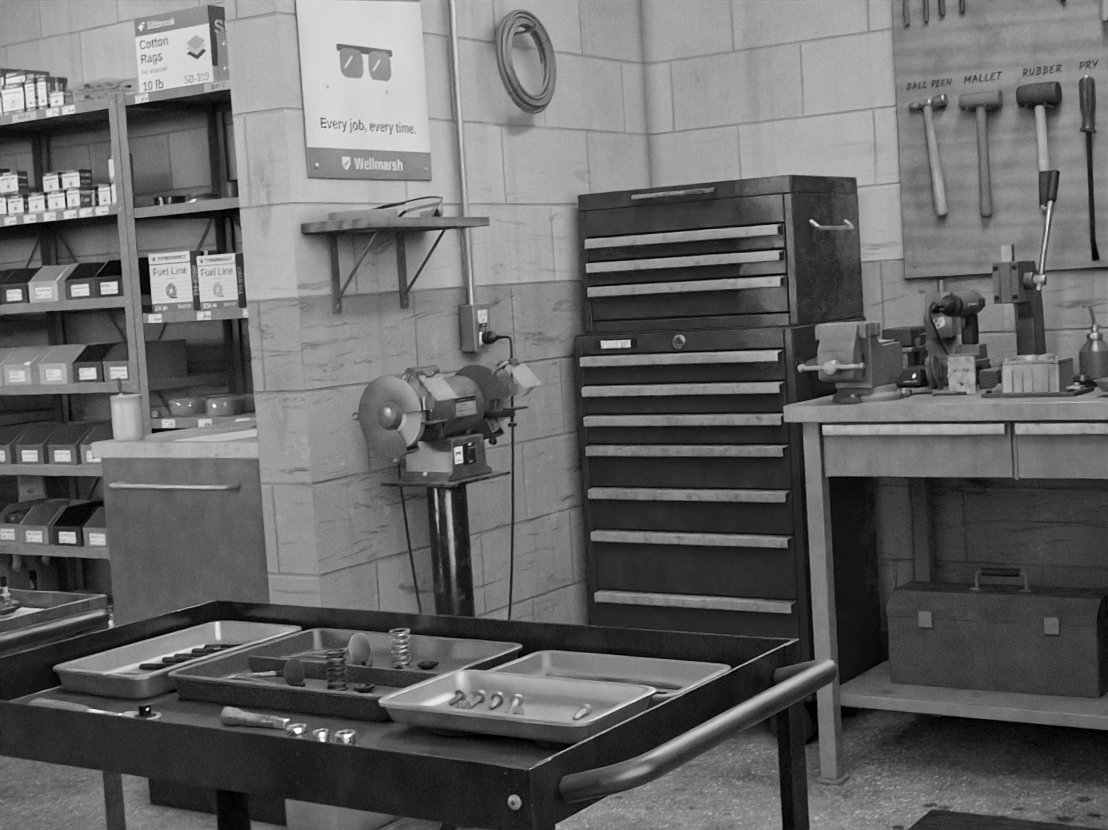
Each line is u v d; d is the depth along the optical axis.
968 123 4.418
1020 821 3.676
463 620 1.933
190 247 6.009
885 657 4.710
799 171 4.710
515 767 1.318
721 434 4.339
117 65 6.119
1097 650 3.881
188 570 4.038
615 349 4.487
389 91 3.962
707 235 4.332
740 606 4.327
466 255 4.179
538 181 4.481
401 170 3.995
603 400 4.522
